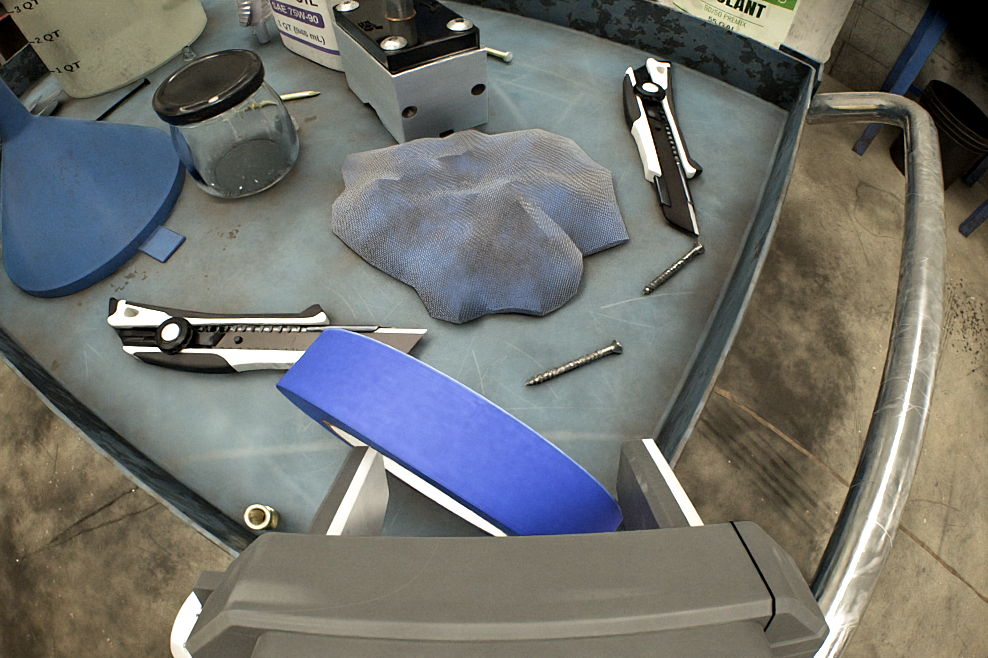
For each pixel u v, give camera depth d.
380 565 0.091
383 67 0.264
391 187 0.275
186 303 0.293
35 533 1.053
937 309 0.170
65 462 1.115
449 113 0.308
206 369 0.269
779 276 1.202
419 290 0.277
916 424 0.154
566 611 0.079
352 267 0.295
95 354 0.286
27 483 1.099
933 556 0.933
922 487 0.995
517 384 0.267
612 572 0.086
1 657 0.932
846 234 1.245
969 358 1.099
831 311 1.164
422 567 0.090
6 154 0.234
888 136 1.402
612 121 0.329
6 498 1.086
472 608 0.081
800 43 1.040
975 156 1.048
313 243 0.302
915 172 0.204
